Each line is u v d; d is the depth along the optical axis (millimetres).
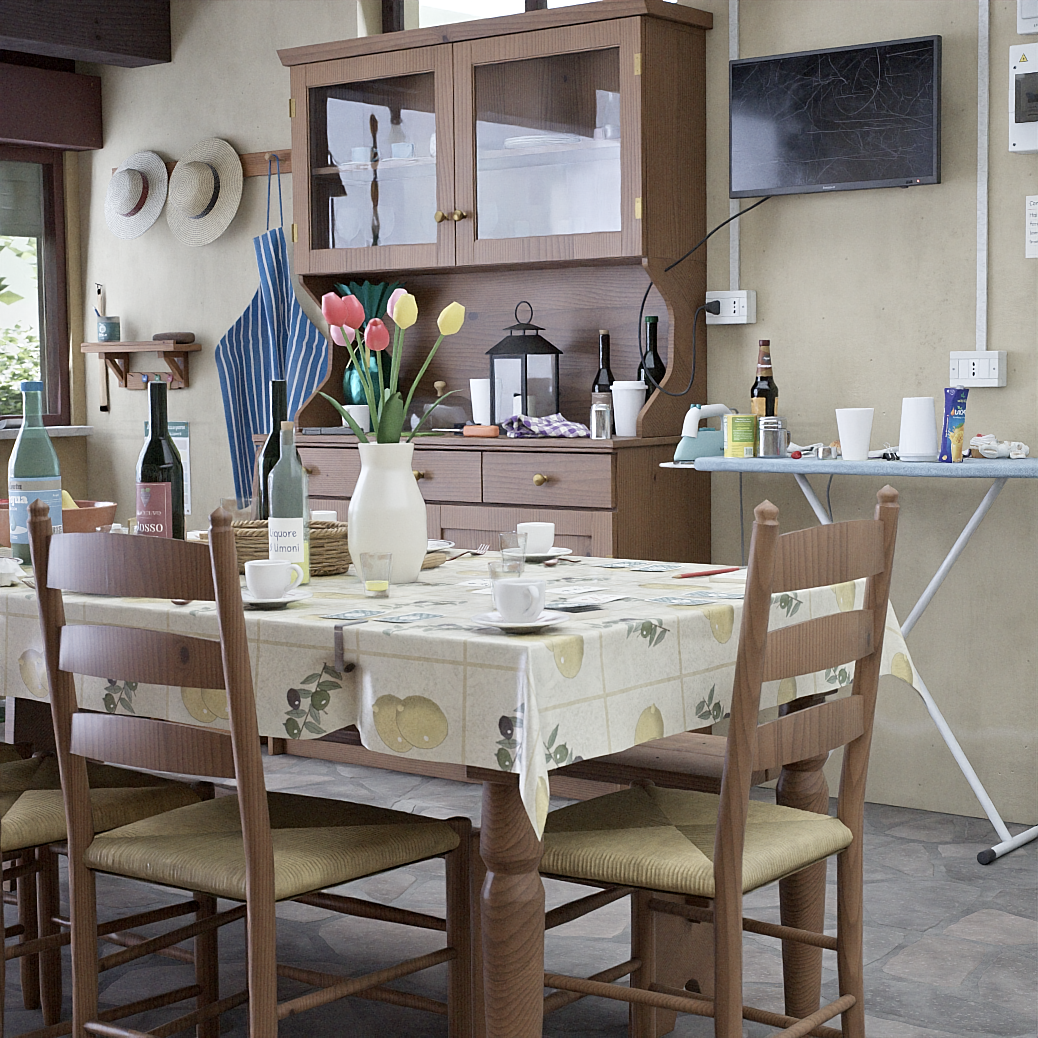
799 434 4782
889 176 4459
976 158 4449
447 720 2266
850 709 2549
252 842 2363
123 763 2454
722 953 2377
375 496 2813
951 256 4503
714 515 4950
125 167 6166
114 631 2425
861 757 2619
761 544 2307
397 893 3961
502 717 2217
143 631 2394
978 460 4247
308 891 2453
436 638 2275
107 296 6319
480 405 5094
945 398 4142
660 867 2425
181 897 3955
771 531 2304
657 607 2520
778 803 2886
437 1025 3161
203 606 2587
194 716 2527
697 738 3235
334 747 5301
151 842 2543
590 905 2768
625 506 4641
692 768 2996
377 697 2334
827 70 4537
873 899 3876
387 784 5004
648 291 4780
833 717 2499
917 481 4597
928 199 4528
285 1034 3127
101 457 6394
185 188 5855
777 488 4831
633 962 2876
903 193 4566
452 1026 2667
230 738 2361
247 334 5793
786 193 4627
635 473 4669
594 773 3064
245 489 5827
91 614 2654
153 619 2577
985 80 4409
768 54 4762
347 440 5097
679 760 3058
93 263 6350
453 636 2271
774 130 4634
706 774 2951
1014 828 4454
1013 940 3591
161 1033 2718
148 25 5973
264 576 2550
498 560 3161
